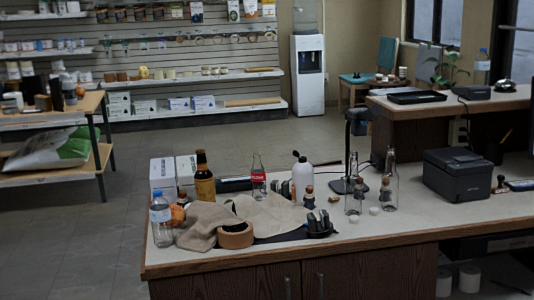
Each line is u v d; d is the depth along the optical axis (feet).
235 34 18.468
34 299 8.305
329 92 20.462
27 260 9.552
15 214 11.617
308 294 4.895
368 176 6.391
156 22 18.293
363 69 20.435
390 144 6.172
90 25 17.900
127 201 12.092
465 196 5.476
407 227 5.012
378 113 4.914
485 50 6.478
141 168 14.344
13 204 12.189
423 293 5.163
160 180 5.493
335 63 20.130
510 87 6.470
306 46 18.410
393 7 18.422
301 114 19.191
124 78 17.789
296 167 5.610
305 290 4.873
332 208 5.511
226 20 18.742
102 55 18.291
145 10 18.094
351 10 19.588
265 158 14.763
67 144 11.817
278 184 5.819
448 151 5.825
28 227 10.930
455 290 6.029
